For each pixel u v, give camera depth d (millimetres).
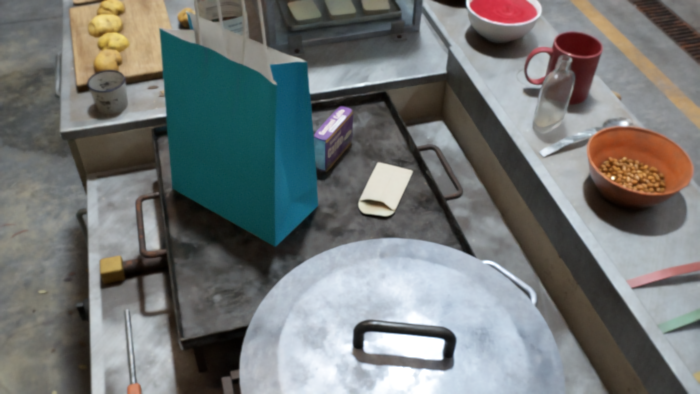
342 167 1126
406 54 1336
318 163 1108
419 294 657
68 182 2325
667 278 922
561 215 978
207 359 962
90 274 1065
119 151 1213
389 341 615
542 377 606
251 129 900
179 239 1008
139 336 987
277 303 659
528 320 650
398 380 588
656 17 3178
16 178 2334
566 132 1137
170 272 939
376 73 1289
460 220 1162
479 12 1299
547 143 1116
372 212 1048
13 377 1801
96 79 1189
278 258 987
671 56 2946
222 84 896
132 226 1138
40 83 2720
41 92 2679
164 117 1190
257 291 944
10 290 2001
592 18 3157
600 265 904
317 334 625
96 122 1171
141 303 1028
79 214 1367
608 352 922
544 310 1033
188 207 1055
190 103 951
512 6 1318
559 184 1048
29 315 1940
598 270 910
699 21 3159
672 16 3190
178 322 883
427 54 1338
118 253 1096
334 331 625
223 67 880
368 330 588
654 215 1005
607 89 1225
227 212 1028
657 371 823
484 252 1112
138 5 1414
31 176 2342
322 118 1216
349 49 1345
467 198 1200
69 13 1390
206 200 1044
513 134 1091
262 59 908
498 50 1308
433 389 583
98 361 957
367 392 581
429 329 584
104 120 1175
